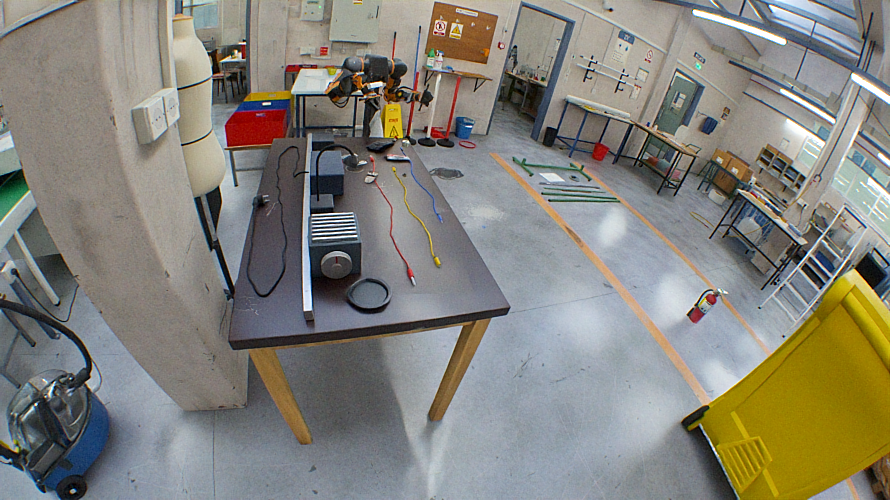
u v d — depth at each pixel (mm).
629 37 4109
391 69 1719
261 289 726
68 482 546
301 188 1100
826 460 617
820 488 584
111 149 429
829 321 755
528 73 6184
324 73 2830
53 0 171
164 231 667
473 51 3779
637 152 6016
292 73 3059
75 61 280
